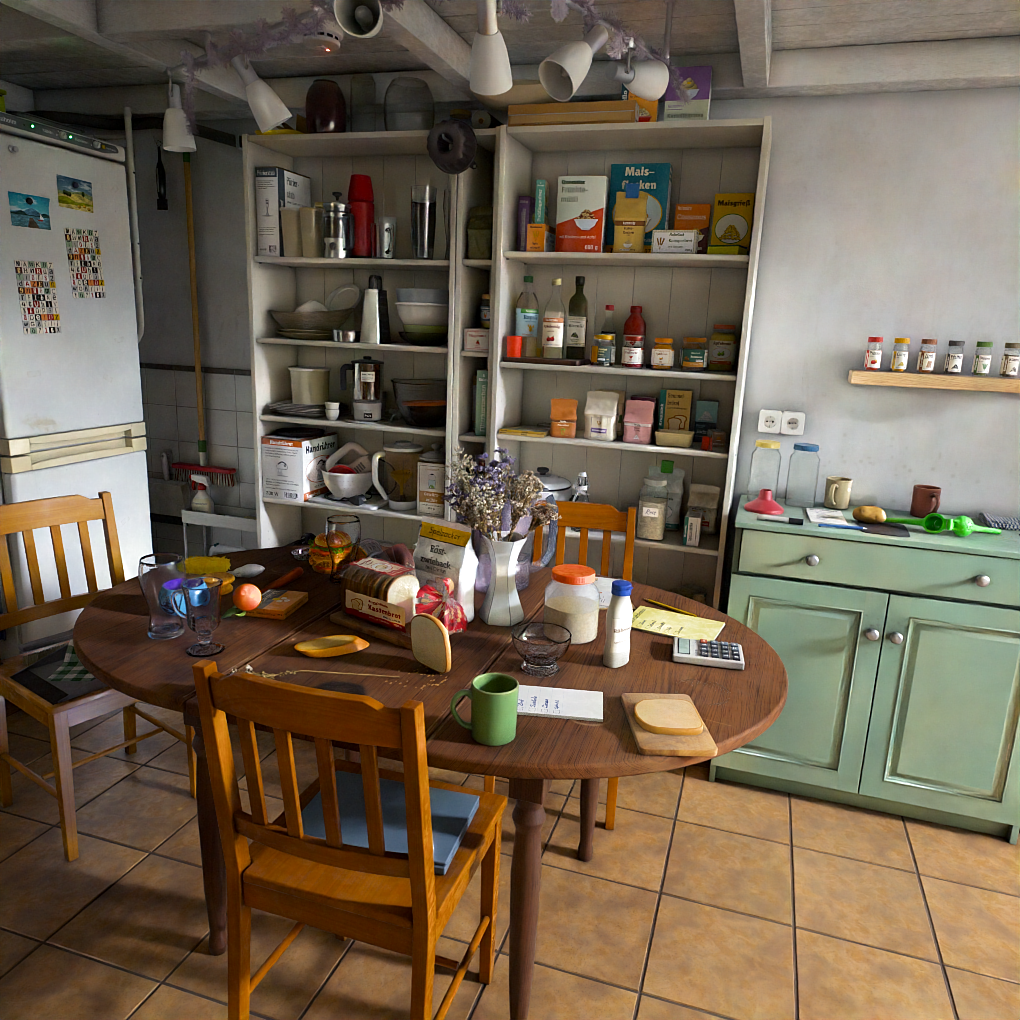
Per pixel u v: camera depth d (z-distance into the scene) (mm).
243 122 3019
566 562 2963
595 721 1376
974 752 2261
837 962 1839
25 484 2672
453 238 2552
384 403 3009
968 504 2530
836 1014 1699
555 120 2380
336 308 2920
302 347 3113
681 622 1844
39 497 2729
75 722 2009
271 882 1383
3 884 1973
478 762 1240
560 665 1596
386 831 1488
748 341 2489
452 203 2529
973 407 2469
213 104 2911
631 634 1774
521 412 2894
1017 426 2443
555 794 2444
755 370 2642
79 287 2790
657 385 2723
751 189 2506
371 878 1399
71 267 2750
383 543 3084
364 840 1460
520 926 1498
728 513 2459
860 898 2051
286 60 2621
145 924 1863
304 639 1671
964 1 1952
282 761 1254
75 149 2730
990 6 1975
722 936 1901
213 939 1772
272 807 2320
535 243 2491
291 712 1201
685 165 2550
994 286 2385
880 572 2235
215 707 1277
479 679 1315
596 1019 1659
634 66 1918
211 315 3242
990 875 2164
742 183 2510
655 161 2575
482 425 2706
